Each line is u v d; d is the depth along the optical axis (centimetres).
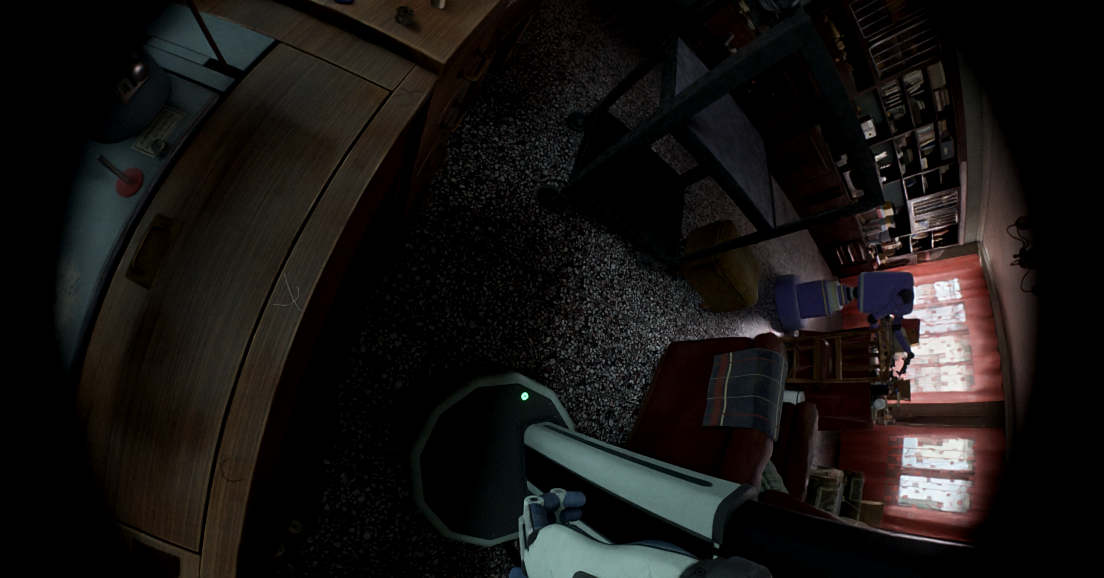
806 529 24.6
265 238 19.8
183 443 14.4
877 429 325.1
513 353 111.2
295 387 31.9
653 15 221.7
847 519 205.3
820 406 216.3
